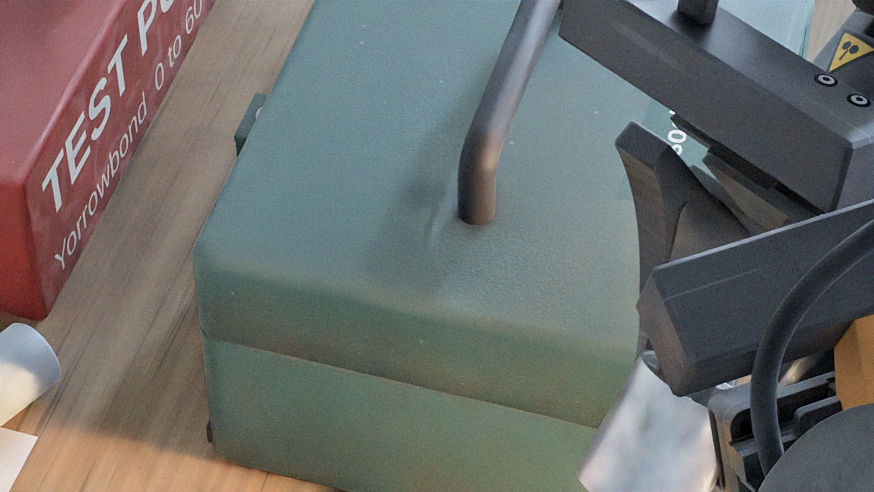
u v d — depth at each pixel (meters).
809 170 0.772
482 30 1.150
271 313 1.068
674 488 0.883
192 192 1.287
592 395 1.044
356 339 1.063
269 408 1.117
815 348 0.689
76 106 1.202
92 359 1.213
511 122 1.066
